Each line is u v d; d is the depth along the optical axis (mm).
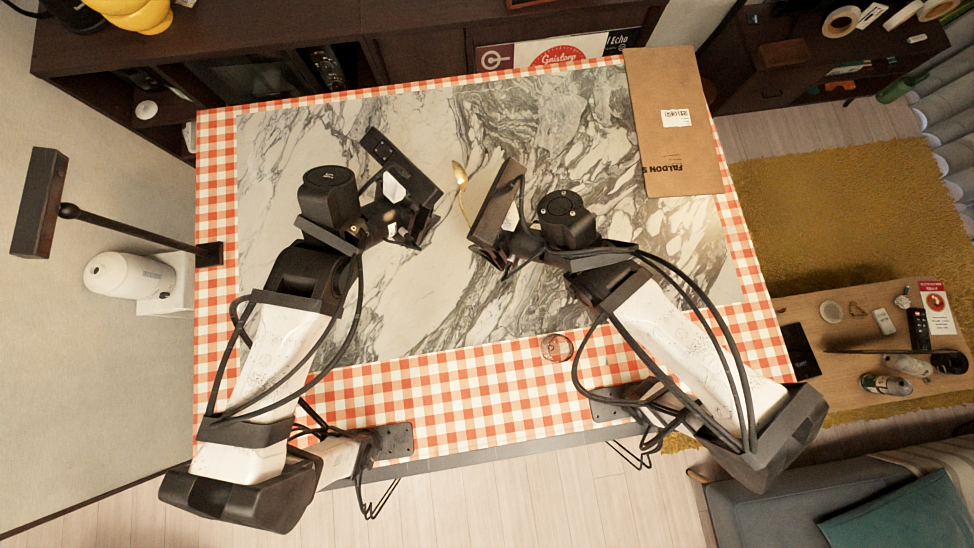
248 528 1483
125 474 998
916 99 1935
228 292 797
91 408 939
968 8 1551
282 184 851
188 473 305
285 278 374
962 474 1175
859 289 1318
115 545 1466
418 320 787
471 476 1531
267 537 1476
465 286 804
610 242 464
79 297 949
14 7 837
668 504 1514
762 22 1524
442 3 962
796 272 1701
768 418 324
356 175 858
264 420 325
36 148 505
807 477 1248
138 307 1083
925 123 1905
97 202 1030
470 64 1103
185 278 1109
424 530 1487
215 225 829
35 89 918
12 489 768
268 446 325
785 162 1832
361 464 612
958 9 1568
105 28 936
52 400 859
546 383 762
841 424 1587
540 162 869
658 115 894
